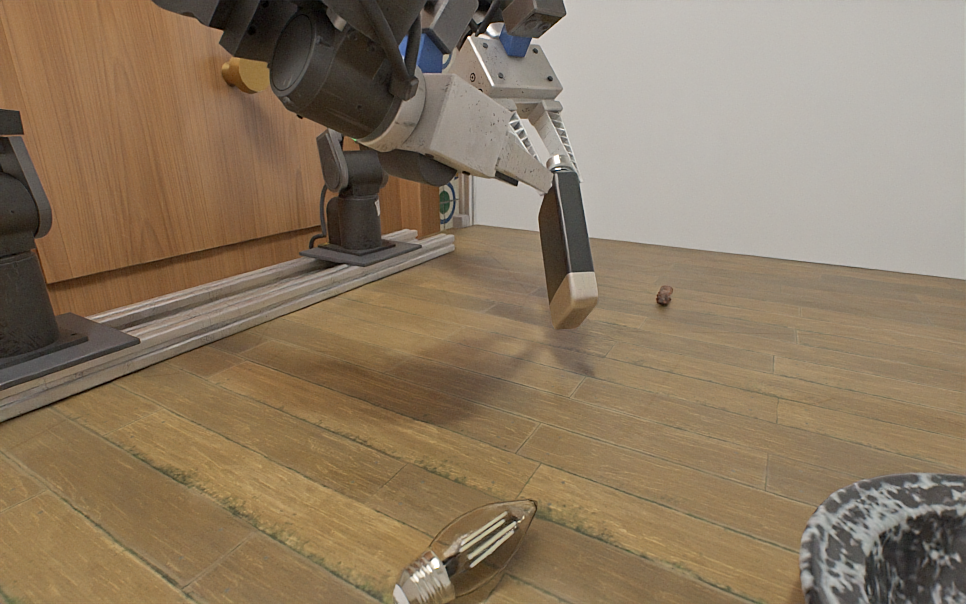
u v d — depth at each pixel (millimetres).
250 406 426
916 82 739
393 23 262
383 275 778
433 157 322
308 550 283
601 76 956
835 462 357
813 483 336
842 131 799
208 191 859
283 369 490
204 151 842
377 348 536
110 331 486
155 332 499
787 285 746
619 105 955
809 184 840
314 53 262
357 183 751
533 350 532
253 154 920
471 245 986
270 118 939
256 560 276
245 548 284
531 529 298
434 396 442
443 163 343
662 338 562
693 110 895
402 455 364
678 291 719
